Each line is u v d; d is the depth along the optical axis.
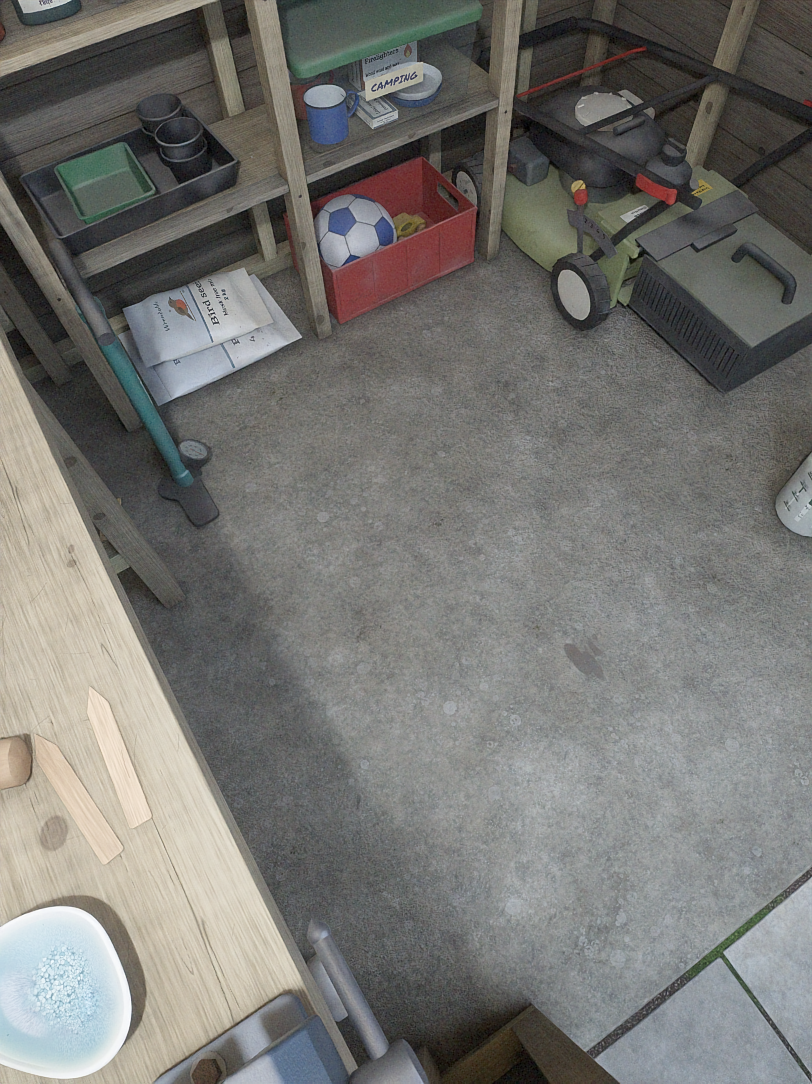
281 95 1.237
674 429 1.610
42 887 0.423
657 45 1.657
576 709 1.318
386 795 1.256
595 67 1.788
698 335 1.530
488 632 1.394
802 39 1.453
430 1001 1.106
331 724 1.318
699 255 1.535
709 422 1.616
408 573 1.459
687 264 1.523
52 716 0.472
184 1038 0.385
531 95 1.950
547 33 1.722
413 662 1.370
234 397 1.689
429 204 1.925
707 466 1.560
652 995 1.100
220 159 1.398
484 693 1.337
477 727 1.308
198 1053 0.371
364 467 1.584
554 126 1.489
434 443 1.609
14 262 1.525
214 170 1.323
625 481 1.548
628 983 1.109
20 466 0.569
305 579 1.459
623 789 1.249
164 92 1.429
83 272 1.289
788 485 1.445
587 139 1.433
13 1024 0.376
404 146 1.854
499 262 1.880
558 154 1.668
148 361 1.604
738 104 1.659
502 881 1.185
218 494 1.562
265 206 1.714
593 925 1.150
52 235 1.334
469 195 1.904
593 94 1.655
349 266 1.652
